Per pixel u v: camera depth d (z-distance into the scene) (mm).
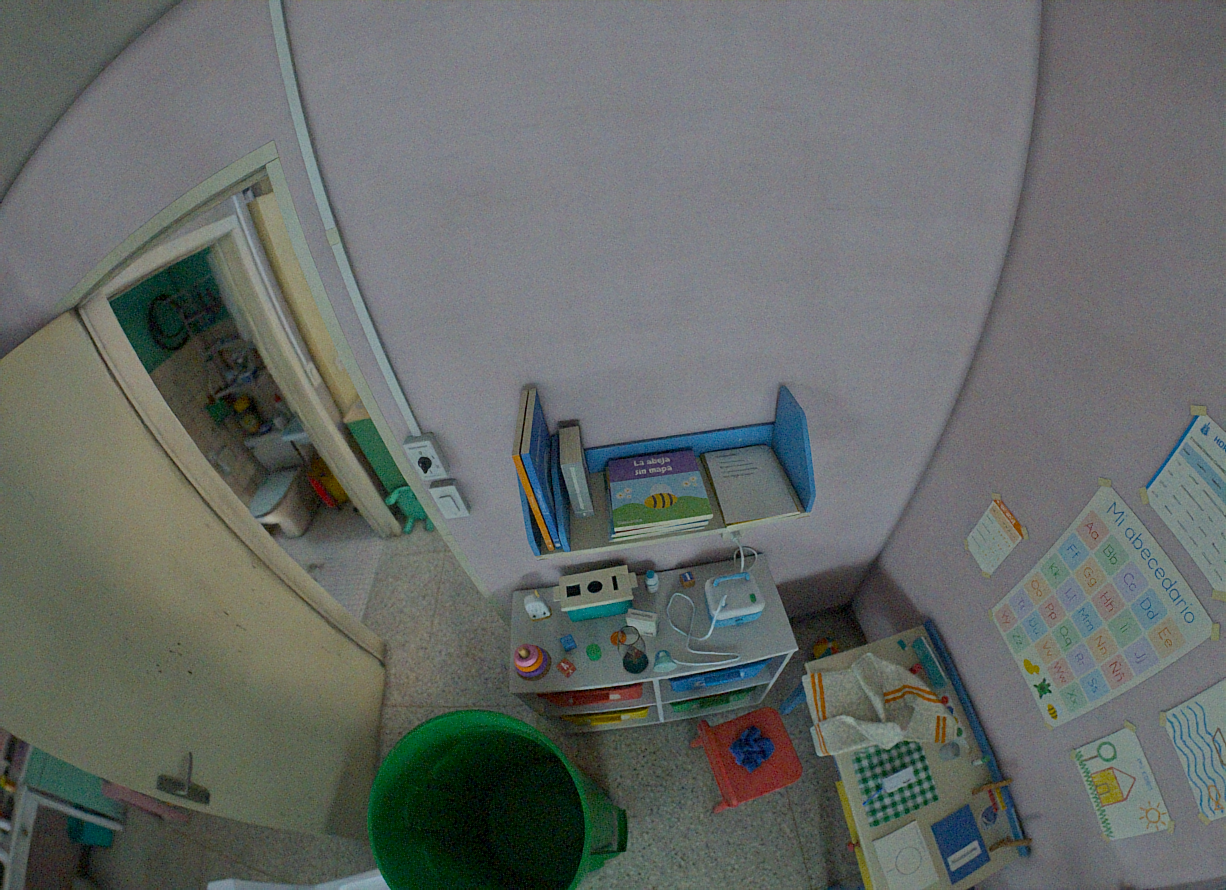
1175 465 371
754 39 441
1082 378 578
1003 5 317
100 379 538
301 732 1064
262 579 1126
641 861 1143
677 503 858
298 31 308
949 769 842
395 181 529
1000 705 826
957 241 692
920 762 885
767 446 1000
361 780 1267
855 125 538
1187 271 279
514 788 1370
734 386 902
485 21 385
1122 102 261
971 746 872
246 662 935
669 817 1272
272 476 2427
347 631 1594
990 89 453
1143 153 275
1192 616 309
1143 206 323
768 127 546
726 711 1588
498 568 1249
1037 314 667
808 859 1066
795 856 1085
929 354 895
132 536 618
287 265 1522
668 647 1151
